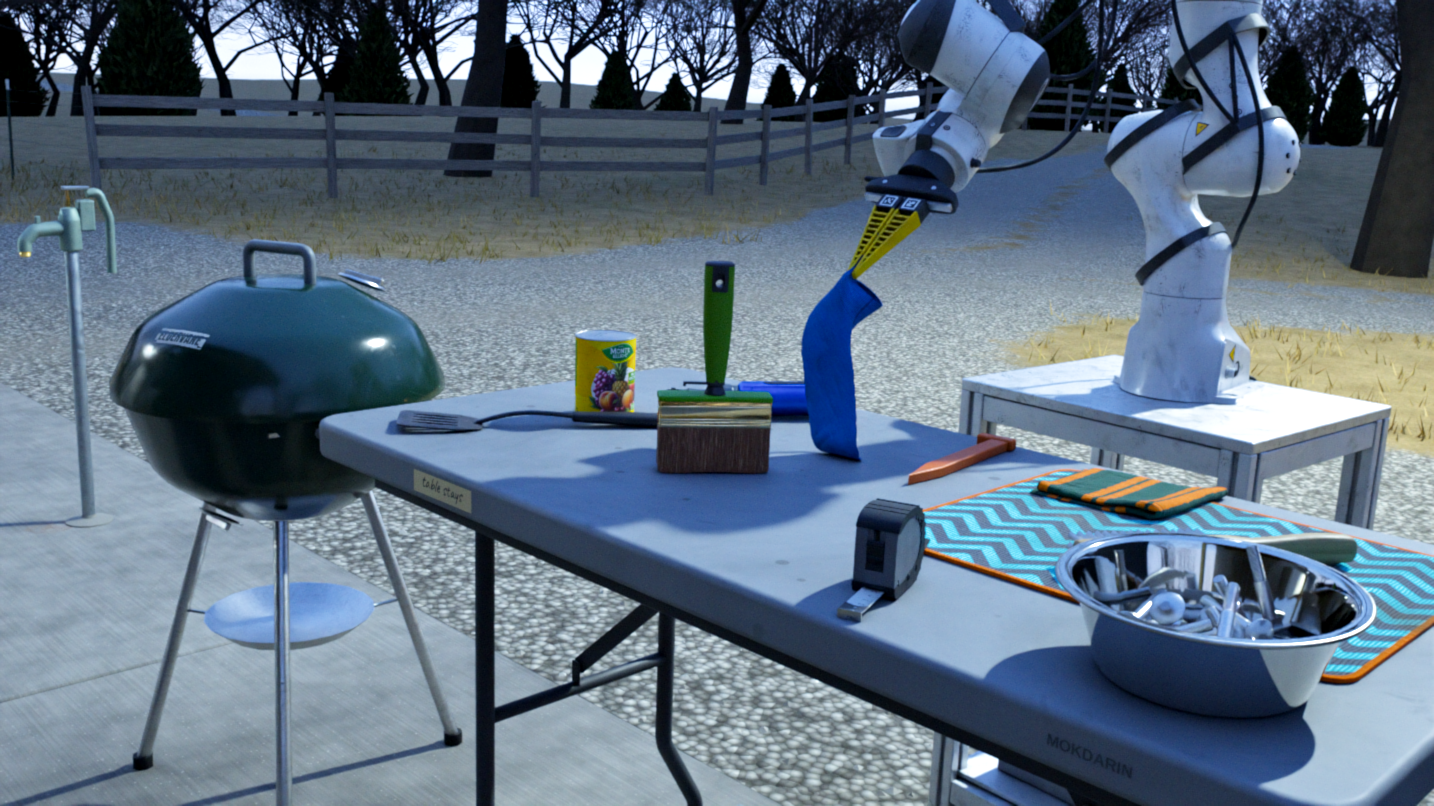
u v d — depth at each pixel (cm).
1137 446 167.4
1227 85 168.8
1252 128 167.3
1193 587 99.0
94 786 213.5
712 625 115.0
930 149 153.8
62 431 437.0
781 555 114.2
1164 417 167.1
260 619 207.7
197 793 212.7
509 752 230.5
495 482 133.2
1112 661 88.7
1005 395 182.4
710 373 137.6
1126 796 83.0
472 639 278.9
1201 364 176.6
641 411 167.4
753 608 105.5
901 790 223.1
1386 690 90.6
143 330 185.0
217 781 216.8
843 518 125.5
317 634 202.7
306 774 220.2
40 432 434.6
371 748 230.0
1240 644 80.5
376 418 158.4
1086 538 112.0
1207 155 170.6
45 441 423.6
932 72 153.3
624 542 116.9
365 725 238.5
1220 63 168.9
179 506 361.7
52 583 301.3
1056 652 95.2
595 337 161.0
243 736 232.5
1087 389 183.3
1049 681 90.2
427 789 216.9
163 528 342.8
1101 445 171.5
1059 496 133.4
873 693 102.3
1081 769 85.0
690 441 138.3
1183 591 99.2
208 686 251.7
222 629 202.2
